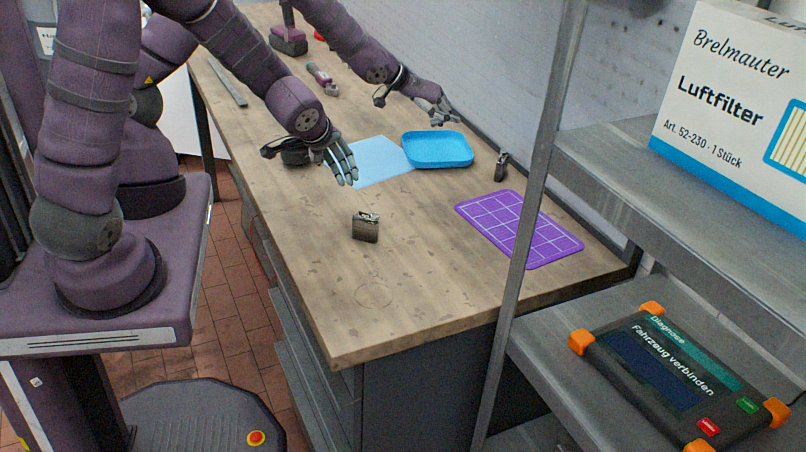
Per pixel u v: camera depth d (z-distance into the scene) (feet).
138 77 3.599
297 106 3.172
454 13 5.557
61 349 3.113
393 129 5.634
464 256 4.171
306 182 4.813
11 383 3.625
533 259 4.176
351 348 3.438
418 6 6.157
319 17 3.926
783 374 3.381
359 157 5.177
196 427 5.388
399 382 3.907
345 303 3.730
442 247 4.238
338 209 4.538
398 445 4.352
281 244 4.161
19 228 3.451
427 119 5.843
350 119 5.748
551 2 4.333
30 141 3.104
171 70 3.692
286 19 6.801
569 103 4.394
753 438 3.026
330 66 6.773
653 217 2.319
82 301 2.975
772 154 2.273
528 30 4.638
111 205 2.704
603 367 3.259
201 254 3.680
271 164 5.004
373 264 4.046
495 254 4.209
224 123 5.536
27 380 3.635
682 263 2.224
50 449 4.045
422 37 6.224
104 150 2.537
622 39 3.810
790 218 2.273
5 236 3.284
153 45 3.570
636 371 3.202
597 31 3.989
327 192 4.715
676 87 2.568
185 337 3.218
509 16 4.816
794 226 2.267
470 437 4.755
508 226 4.475
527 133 4.939
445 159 5.221
